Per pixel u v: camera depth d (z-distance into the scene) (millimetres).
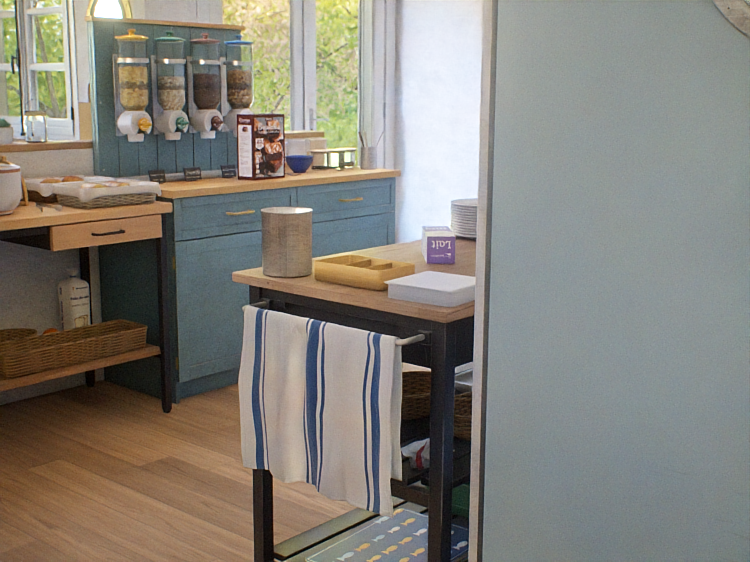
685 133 1427
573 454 1623
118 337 3934
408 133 7709
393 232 5079
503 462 1716
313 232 4646
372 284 2201
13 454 3618
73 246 3634
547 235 1597
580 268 1567
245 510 3157
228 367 4360
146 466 3513
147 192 3886
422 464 2224
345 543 2567
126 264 4287
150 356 4268
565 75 1537
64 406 4157
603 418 1578
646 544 1560
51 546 2903
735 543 1465
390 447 2072
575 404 1608
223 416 4046
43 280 4243
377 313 2163
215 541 2942
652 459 1533
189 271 4139
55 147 4195
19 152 4085
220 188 4172
